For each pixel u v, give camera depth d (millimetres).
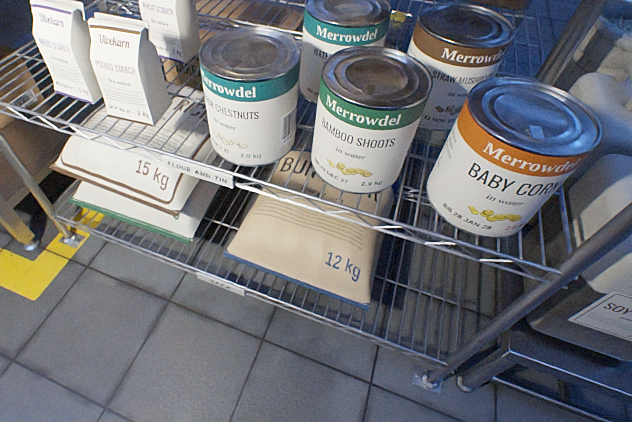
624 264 535
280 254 934
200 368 1000
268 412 933
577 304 624
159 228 1042
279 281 1163
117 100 710
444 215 577
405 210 1339
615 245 456
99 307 1109
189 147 966
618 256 540
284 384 974
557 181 468
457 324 918
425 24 636
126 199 1048
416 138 1314
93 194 1085
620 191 587
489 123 468
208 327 1071
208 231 1283
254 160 643
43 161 1194
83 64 714
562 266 521
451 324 1074
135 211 1054
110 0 1094
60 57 714
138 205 1042
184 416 928
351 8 675
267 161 651
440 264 1199
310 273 923
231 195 1385
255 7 1373
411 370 995
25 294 1135
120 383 976
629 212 425
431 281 1161
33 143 1248
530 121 470
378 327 1069
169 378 984
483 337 716
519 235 563
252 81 524
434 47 617
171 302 1119
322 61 692
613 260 548
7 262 1206
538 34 963
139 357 1018
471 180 507
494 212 517
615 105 718
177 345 1038
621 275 547
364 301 898
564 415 928
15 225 1134
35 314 1095
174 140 962
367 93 505
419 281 1161
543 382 976
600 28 882
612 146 682
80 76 732
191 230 1029
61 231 1211
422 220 1311
